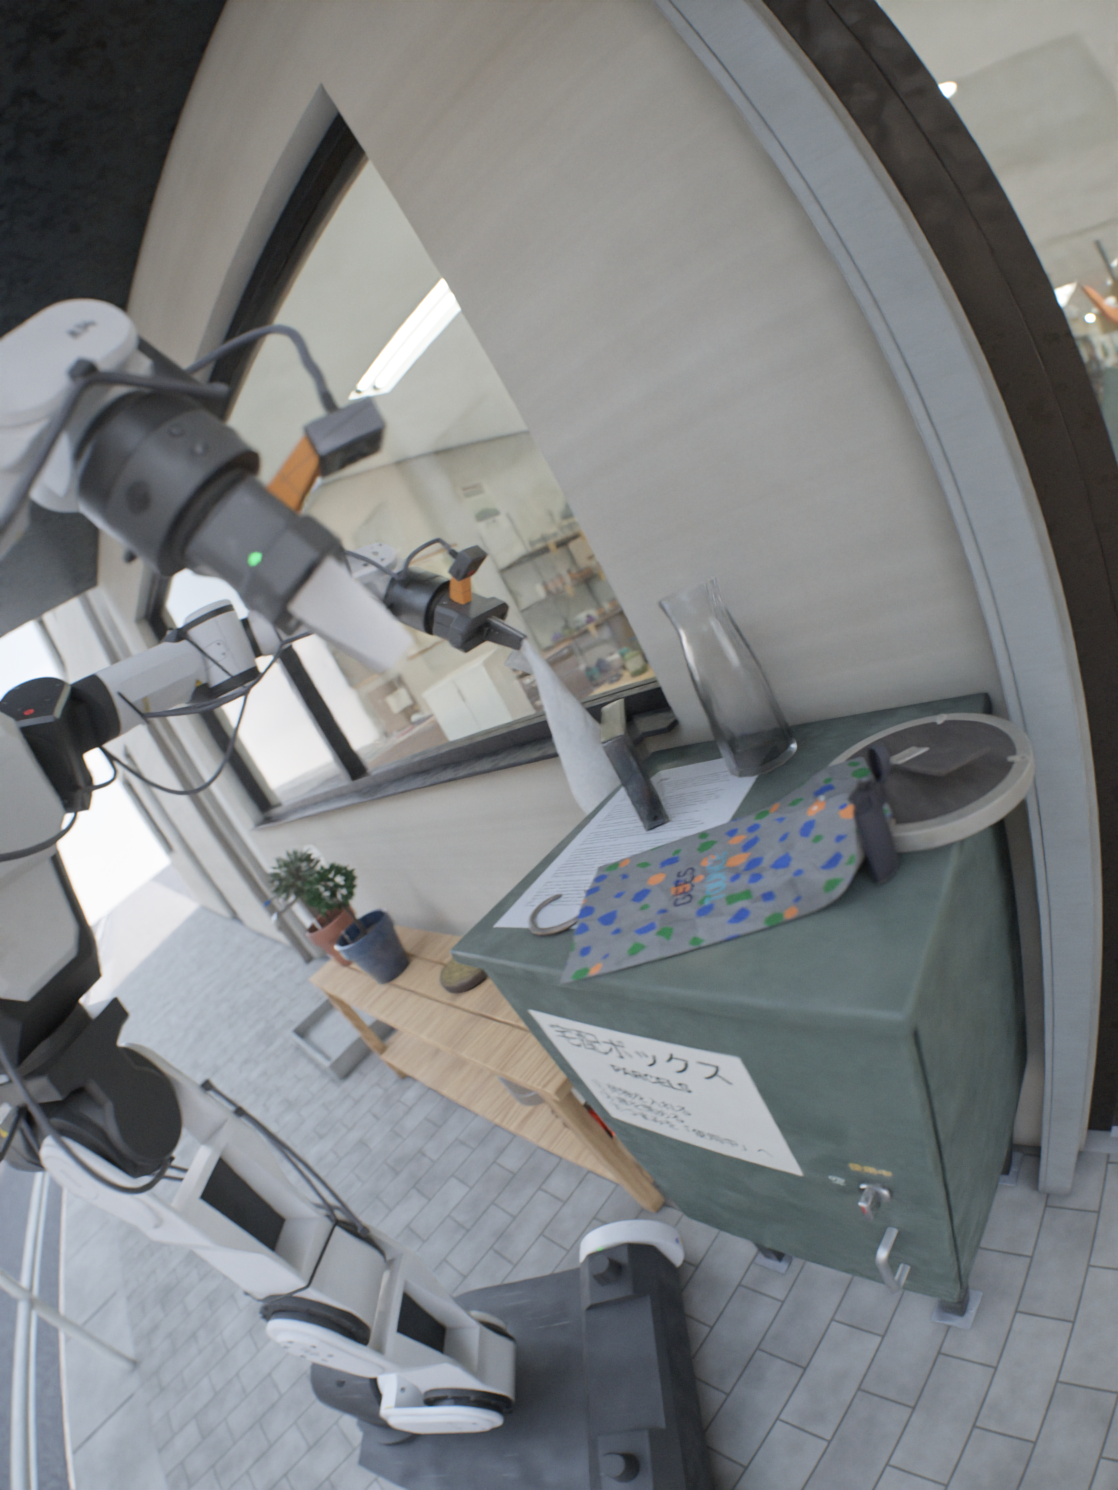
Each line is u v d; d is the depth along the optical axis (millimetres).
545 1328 835
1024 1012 710
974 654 534
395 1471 620
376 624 279
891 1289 480
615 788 804
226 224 666
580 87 352
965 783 407
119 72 358
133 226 726
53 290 732
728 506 598
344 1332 508
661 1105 576
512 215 488
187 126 541
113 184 585
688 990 395
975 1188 504
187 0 297
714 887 487
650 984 419
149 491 223
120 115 444
